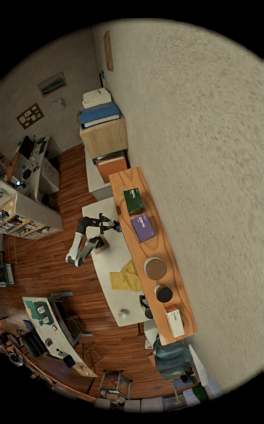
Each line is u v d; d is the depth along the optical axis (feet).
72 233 6.335
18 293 4.662
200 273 0.954
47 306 2.942
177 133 0.650
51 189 6.657
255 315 0.274
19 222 3.544
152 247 1.760
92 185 3.905
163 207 1.568
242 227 0.406
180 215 1.098
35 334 2.410
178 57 0.205
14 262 5.434
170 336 1.294
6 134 3.273
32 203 3.999
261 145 0.200
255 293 0.315
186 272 1.354
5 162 5.004
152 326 2.562
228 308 0.536
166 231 1.791
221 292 0.632
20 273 5.248
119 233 3.450
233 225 0.464
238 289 0.451
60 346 2.278
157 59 0.308
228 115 0.259
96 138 2.103
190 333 1.291
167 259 1.708
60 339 2.457
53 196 7.038
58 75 2.260
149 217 1.892
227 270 0.556
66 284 5.430
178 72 0.297
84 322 4.733
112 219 3.566
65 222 6.517
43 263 5.692
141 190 2.025
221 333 0.587
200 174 0.611
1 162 4.692
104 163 3.046
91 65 2.612
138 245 1.768
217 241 0.624
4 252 5.527
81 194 7.053
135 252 1.737
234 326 0.430
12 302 4.189
